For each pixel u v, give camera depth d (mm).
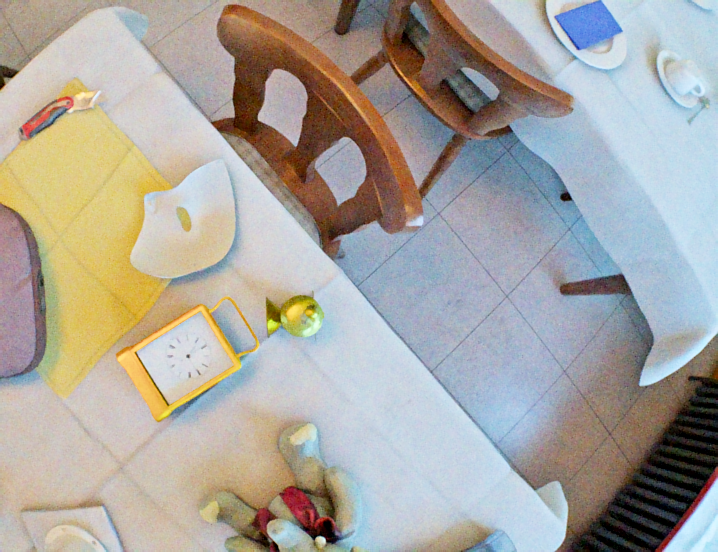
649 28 966
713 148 969
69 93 748
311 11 1616
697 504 1075
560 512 925
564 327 1674
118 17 783
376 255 1586
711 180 957
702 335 987
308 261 796
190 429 747
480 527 808
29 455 694
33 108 737
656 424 1722
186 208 756
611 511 1477
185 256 751
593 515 1651
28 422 700
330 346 791
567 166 1070
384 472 789
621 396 1698
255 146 1094
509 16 895
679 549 1054
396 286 1589
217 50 1555
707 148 964
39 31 1453
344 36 1627
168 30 1533
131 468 725
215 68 1549
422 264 1607
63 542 631
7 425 691
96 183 749
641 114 930
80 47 757
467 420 822
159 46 1524
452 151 1330
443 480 804
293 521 673
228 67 1556
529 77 821
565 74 903
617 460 1681
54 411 710
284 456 739
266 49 794
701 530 1072
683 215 929
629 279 1127
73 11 1479
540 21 905
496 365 1623
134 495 722
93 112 755
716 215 952
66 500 698
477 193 1656
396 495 789
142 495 724
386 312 1578
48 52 746
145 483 727
